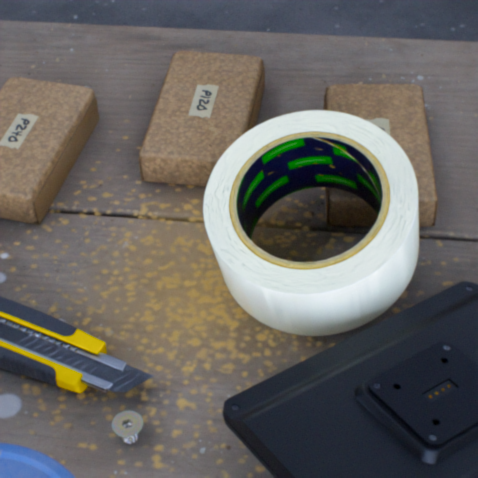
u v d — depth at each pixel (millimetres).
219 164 573
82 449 527
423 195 605
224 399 545
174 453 523
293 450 470
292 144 575
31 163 640
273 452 468
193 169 643
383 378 499
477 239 618
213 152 639
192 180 650
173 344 570
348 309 545
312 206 640
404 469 467
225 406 494
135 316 586
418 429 477
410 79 722
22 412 545
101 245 626
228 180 567
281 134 576
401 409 485
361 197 604
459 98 705
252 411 490
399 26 2184
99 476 516
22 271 614
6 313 568
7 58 761
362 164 569
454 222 625
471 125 686
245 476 512
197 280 603
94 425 537
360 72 730
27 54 763
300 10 2242
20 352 549
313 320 552
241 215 574
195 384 552
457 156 665
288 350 565
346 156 576
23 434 535
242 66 698
